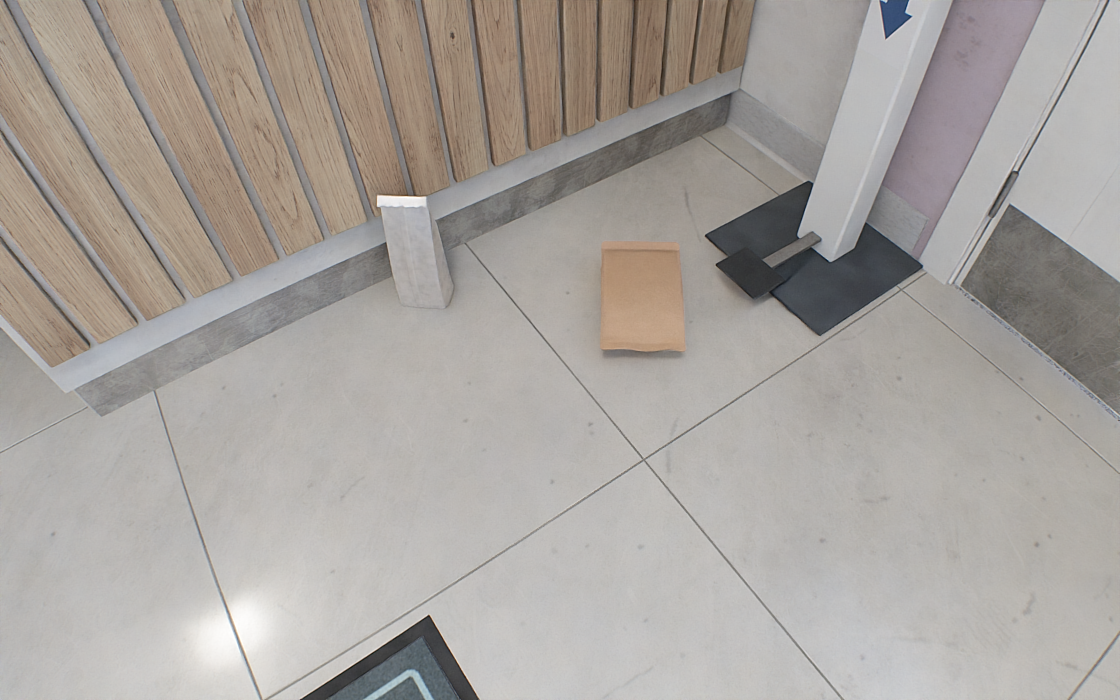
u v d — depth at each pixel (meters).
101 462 0.982
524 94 1.100
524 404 1.047
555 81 1.105
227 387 1.069
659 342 1.065
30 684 0.776
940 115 1.059
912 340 1.121
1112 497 0.935
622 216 1.314
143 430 1.018
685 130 1.432
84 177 0.761
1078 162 0.898
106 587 0.863
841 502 0.942
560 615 0.851
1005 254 1.072
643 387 1.065
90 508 0.934
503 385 1.069
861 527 0.919
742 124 1.464
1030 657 0.802
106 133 0.745
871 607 0.851
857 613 0.847
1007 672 0.792
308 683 0.797
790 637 0.831
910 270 1.205
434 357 1.104
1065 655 0.800
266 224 0.983
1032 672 0.790
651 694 0.792
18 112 0.667
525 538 0.915
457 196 1.169
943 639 0.822
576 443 1.004
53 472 0.970
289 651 0.820
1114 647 0.801
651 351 1.109
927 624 0.834
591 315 1.158
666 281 1.108
